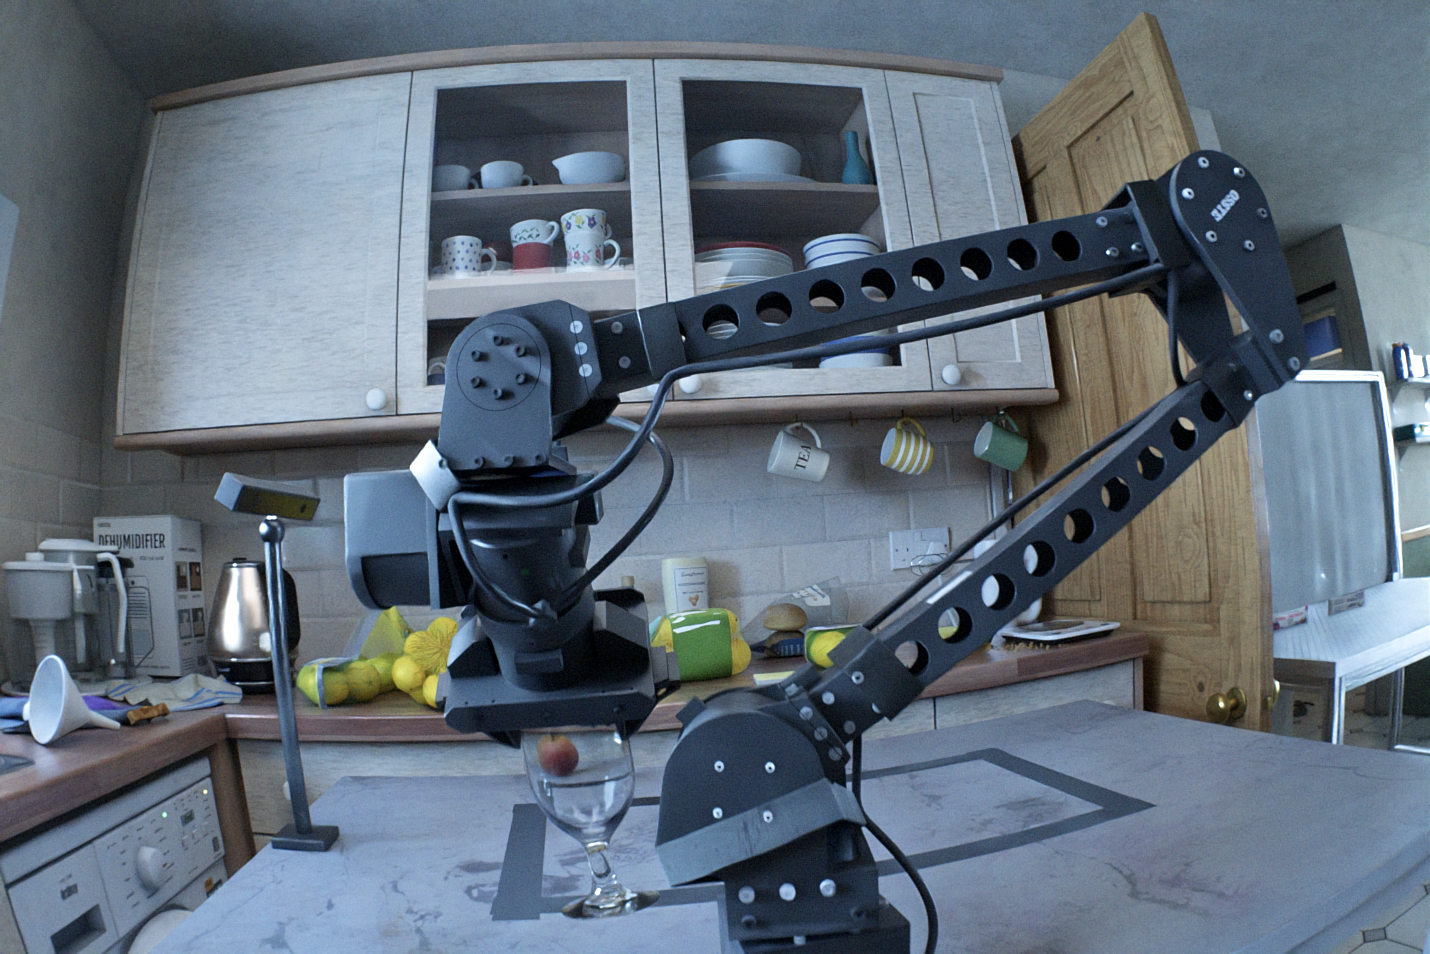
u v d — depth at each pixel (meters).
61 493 1.448
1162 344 1.380
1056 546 0.407
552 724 0.439
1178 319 0.469
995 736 1.069
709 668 1.440
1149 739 0.902
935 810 0.787
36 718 0.769
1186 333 0.468
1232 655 1.193
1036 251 0.427
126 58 1.563
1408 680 2.853
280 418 1.448
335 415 1.466
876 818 0.788
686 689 1.347
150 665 1.465
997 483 1.973
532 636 0.423
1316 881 0.410
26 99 1.177
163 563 1.499
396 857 0.710
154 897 0.785
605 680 0.454
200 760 1.035
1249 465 1.159
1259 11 1.686
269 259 1.484
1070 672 1.347
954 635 0.434
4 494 1.211
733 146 1.711
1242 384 0.410
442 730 1.165
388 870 0.672
